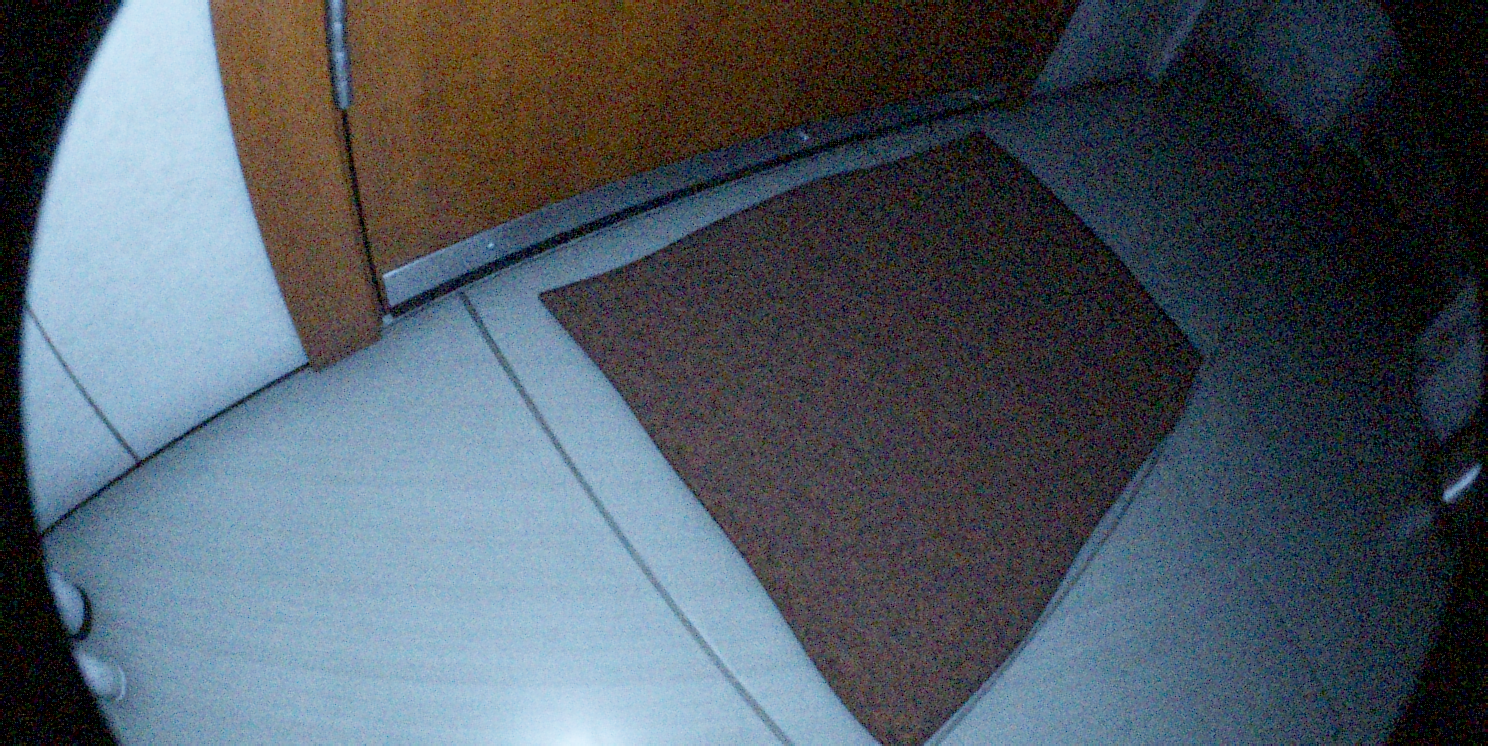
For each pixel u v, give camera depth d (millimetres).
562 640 358
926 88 704
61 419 230
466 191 406
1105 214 787
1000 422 526
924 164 703
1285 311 848
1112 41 966
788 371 498
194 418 341
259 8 197
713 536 419
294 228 307
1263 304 825
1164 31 1125
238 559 315
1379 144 2809
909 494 465
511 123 388
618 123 456
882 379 519
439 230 414
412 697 312
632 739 335
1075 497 497
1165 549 503
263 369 371
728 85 499
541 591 371
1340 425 730
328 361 403
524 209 459
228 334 327
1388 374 939
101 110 161
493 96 361
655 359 473
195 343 307
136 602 265
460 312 462
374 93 298
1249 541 536
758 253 557
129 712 221
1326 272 1063
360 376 412
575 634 362
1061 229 713
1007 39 722
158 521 302
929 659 396
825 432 476
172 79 189
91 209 188
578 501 409
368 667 312
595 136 451
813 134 630
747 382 482
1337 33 1512
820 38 520
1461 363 801
